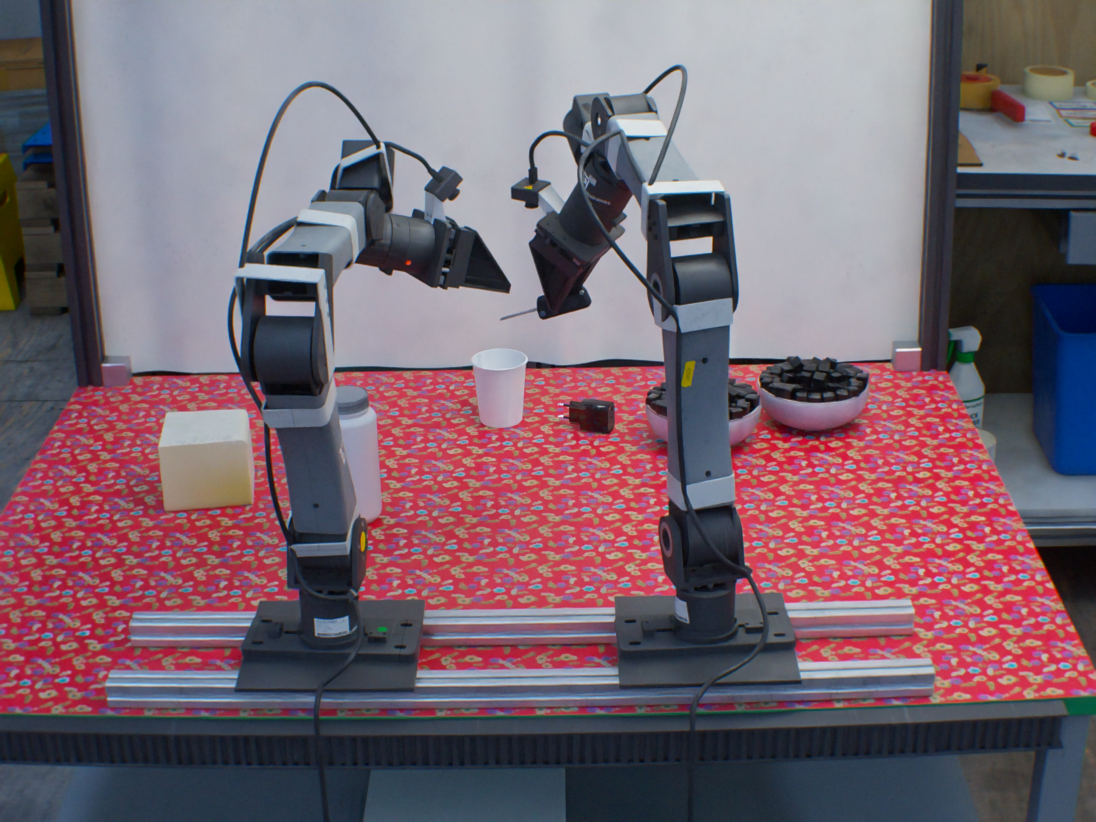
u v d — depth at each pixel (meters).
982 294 3.904
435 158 2.674
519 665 1.995
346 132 2.674
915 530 2.267
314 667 1.926
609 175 2.050
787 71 2.635
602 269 2.762
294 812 2.532
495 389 2.557
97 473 2.471
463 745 1.883
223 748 1.890
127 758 1.893
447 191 2.066
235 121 2.655
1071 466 3.460
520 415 2.597
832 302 2.754
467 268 2.099
